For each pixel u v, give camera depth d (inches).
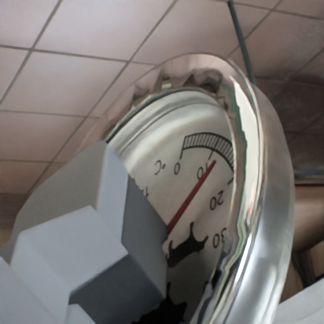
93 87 89.22
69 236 3.31
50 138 98.16
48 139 98.29
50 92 88.13
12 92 86.35
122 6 76.67
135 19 79.12
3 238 107.72
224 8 80.75
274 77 96.56
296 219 82.20
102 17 77.57
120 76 88.33
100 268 3.42
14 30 76.29
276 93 100.54
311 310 83.91
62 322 2.92
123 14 77.89
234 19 79.08
